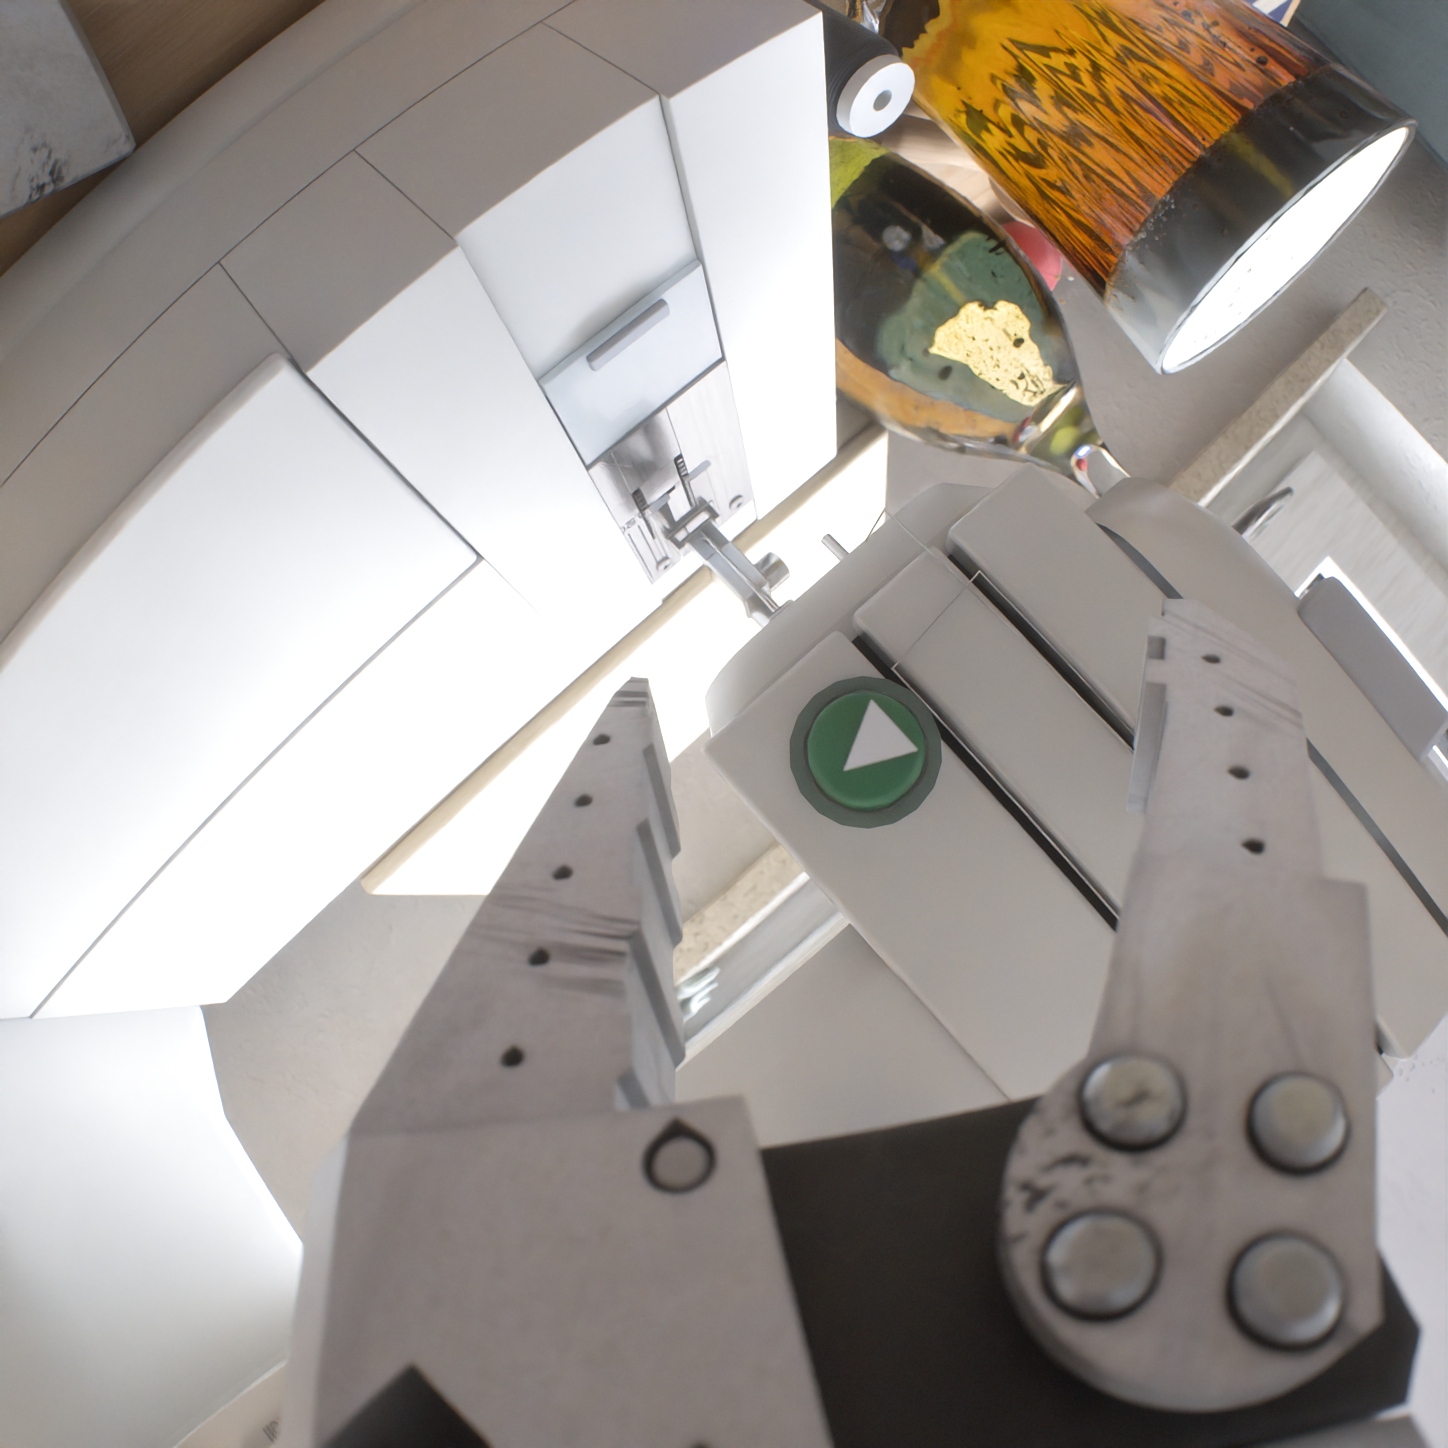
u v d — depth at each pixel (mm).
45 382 127
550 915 81
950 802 131
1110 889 126
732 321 185
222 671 156
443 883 369
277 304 122
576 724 335
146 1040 227
